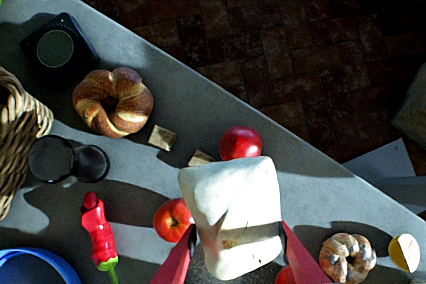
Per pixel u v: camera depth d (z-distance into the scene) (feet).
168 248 1.233
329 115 4.323
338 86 4.316
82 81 1.074
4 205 1.086
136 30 3.894
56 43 1.077
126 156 1.194
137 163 1.202
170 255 0.567
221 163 0.695
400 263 1.295
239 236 0.687
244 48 4.109
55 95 1.142
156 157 1.211
